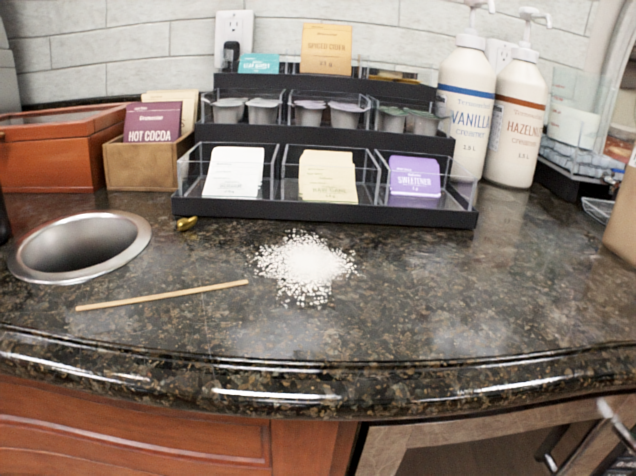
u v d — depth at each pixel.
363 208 0.414
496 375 0.227
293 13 0.671
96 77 0.706
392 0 0.658
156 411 0.261
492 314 0.280
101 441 0.291
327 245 0.374
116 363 0.218
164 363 0.224
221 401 0.212
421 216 0.419
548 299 0.299
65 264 0.398
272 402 0.213
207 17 0.668
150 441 0.293
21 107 0.707
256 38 0.691
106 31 0.663
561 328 0.260
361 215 0.417
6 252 0.312
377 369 0.231
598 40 0.675
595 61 0.696
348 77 0.554
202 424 0.277
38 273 0.282
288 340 0.247
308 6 0.665
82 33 0.659
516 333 0.258
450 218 0.420
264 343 0.243
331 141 0.489
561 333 0.255
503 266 0.352
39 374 0.207
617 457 0.404
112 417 0.280
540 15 0.469
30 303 0.248
